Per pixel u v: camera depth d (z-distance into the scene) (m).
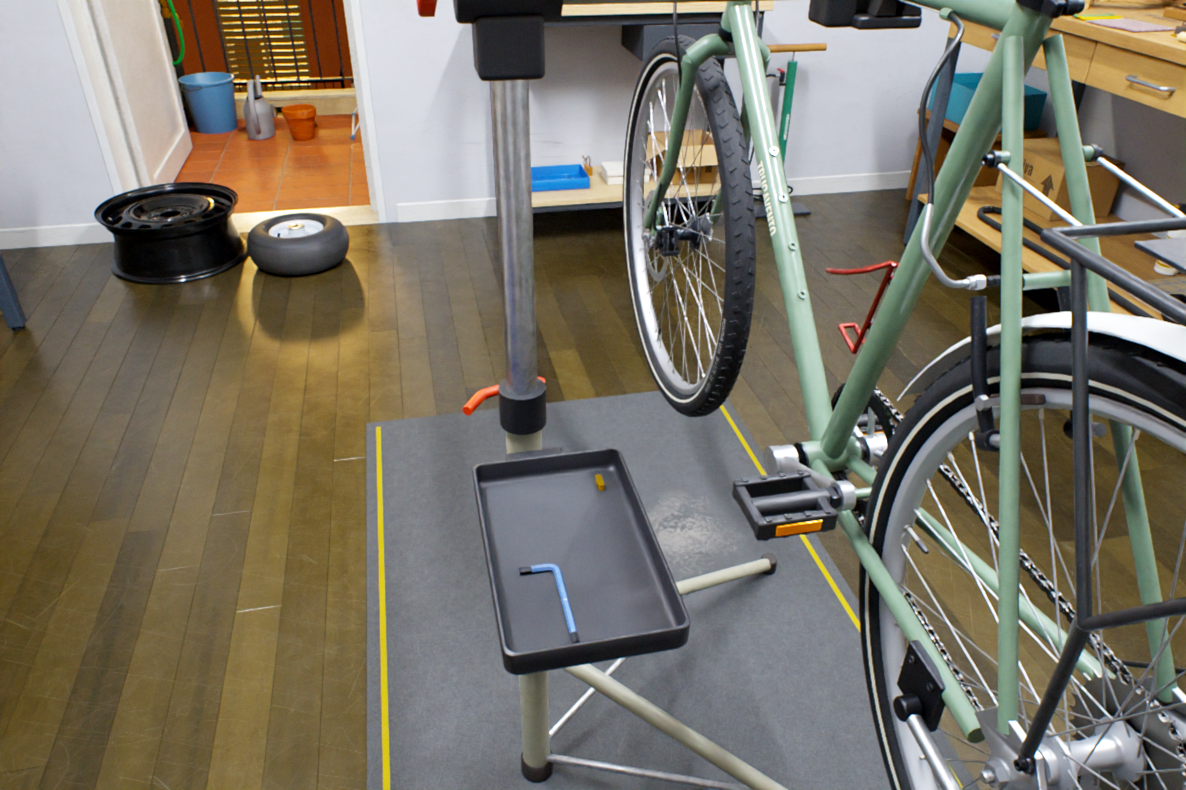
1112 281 0.500
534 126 3.203
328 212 3.354
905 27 0.810
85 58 2.791
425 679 1.494
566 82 3.144
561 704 1.455
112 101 2.978
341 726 1.418
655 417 2.182
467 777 1.339
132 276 2.814
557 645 0.786
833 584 1.697
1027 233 2.726
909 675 0.766
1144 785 0.653
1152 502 1.929
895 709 0.760
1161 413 0.540
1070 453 2.081
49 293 2.736
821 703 1.463
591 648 0.759
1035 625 0.787
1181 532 1.846
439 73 3.032
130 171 3.109
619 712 1.443
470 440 2.089
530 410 0.960
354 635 1.580
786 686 1.491
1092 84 2.197
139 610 1.624
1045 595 1.685
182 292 2.753
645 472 1.992
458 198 3.286
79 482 1.942
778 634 1.589
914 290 0.825
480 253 3.040
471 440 2.089
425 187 3.236
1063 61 0.638
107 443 2.067
